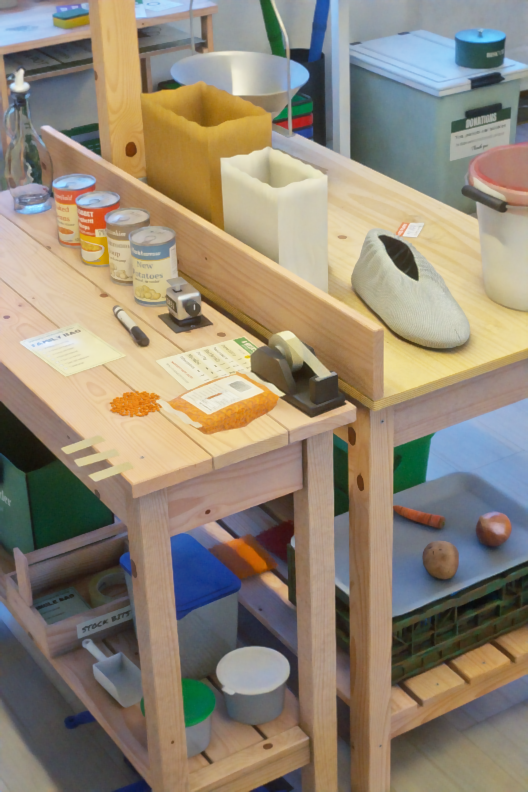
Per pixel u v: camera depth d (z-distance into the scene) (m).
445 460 3.493
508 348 2.235
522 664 2.606
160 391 2.154
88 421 2.084
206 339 2.296
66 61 4.101
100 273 2.530
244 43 4.877
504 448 3.531
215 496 2.077
